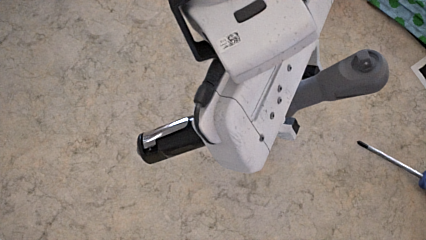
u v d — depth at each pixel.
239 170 0.431
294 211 0.674
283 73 0.438
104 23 0.723
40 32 0.707
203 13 0.357
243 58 0.337
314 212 0.676
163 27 0.731
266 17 0.339
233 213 0.663
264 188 0.678
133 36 0.722
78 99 0.684
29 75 0.686
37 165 0.650
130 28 0.725
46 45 0.702
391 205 0.692
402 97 0.745
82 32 0.714
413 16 0.770
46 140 0.662
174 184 0.666
